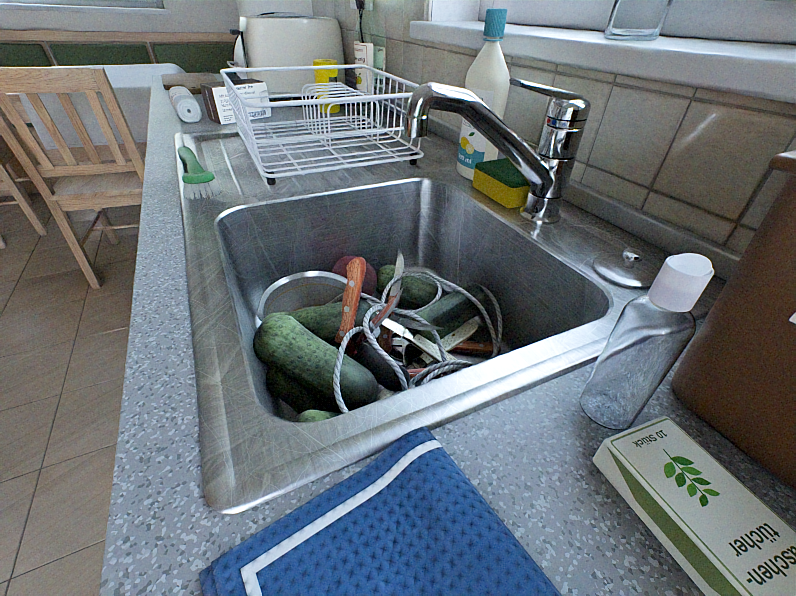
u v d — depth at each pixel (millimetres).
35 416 1325
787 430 235
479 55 562
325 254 650
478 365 318
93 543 1028
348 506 225
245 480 239
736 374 251
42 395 1393
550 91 422
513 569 194
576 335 349
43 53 2635
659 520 214
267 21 968
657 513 215
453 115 826
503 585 188
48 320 1705
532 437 269
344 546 209
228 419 274
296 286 606
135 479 242
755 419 249
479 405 286
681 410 291
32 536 1040
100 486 1142
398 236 695
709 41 482
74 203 1691
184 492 236
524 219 533
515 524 225
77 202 1692
